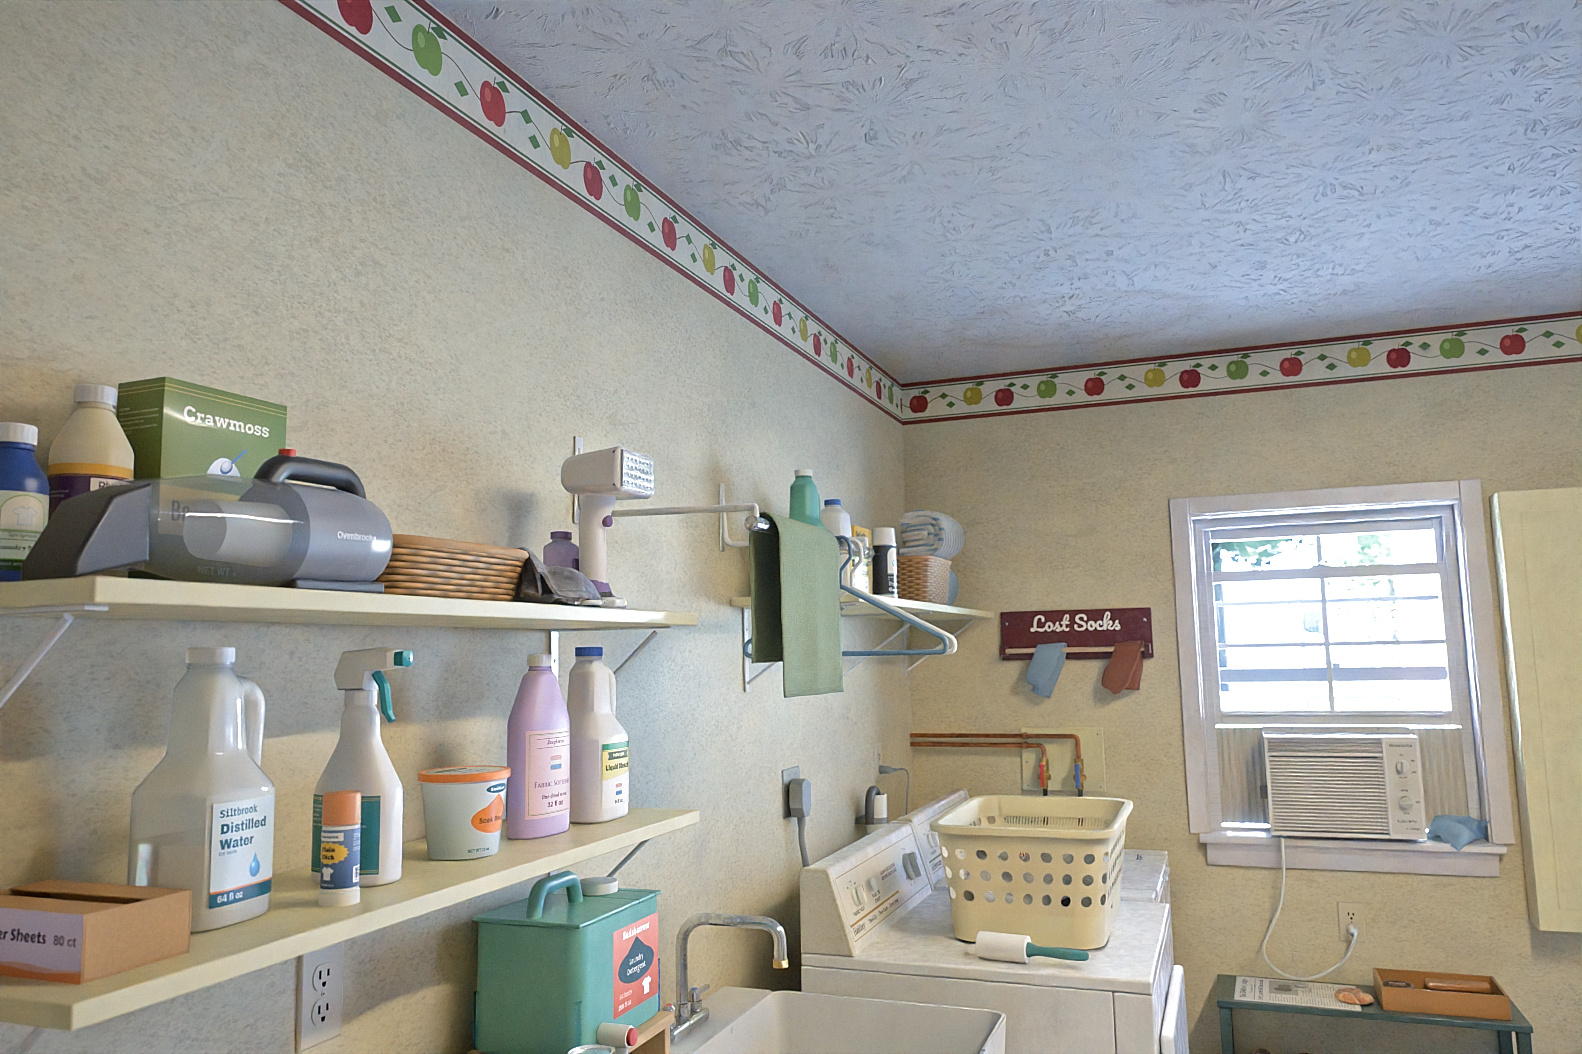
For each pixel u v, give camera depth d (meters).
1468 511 3.307
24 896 0.917
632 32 1.720
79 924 0.844
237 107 1.290
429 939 1.506
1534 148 2.192
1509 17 1.729
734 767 2.457
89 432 1.010
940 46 1.778
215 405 1.131
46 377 1.058
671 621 1.676
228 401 1.146
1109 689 3.545
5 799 0.999
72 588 0.832
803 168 2.214
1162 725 3.558
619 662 2.021
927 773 3.808
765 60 1.809
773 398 2.815
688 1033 2.015
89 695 1.078
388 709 1.216
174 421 1.085
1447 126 2.091
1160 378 3.672
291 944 0.972
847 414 3.378
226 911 1.006
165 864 0.995
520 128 1.829
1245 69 1.869
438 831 1.329
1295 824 3.320
